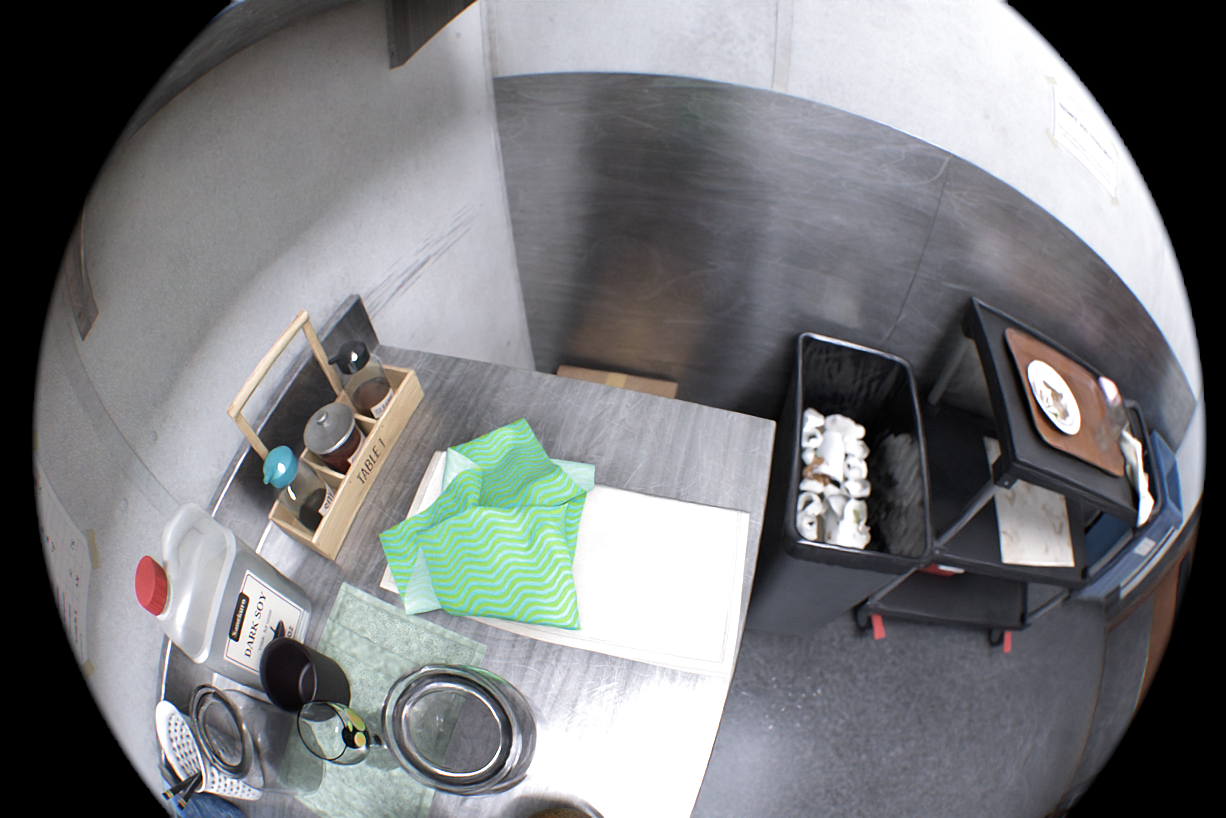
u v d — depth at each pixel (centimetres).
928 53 43.3
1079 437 59.4
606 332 125.6
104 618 17.8
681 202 90.5
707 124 74.7
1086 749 55.4
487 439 57.4
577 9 58.4
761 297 103.6
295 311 51.8
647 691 41.0
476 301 101.3
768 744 105.8
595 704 40.3
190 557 27.4
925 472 81.5
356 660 41.1
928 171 64.9
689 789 34.9
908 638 119.5
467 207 86.0
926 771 91.2
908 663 114.7
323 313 57.5
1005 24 19.2
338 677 37.0
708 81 66.9
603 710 40.0
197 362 36.6
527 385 62.4
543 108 78.9
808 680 115.8
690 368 127.7
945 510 89.8
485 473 54.5
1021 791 67.8
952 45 37.8
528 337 134.4
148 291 25.3
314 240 50.9
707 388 131.7
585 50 66.5
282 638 34.4
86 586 15.2
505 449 56.6
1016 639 111.1
